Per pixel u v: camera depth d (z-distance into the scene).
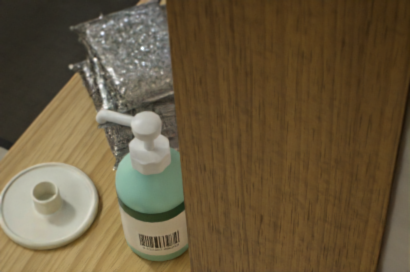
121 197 0.942
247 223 0.620
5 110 2.290
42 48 2.383
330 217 0.567
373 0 0.425
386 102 0.470
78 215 1.032
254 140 0.550
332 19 0.447
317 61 0.474
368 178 0.522
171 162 0.930
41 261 1.012
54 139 1.088
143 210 0.935
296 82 0.494
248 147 0.558
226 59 0.509
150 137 0.883
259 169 0.569
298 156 0.540
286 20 0.464
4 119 2.277
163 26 1.018
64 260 1.012
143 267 1.006
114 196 1.049
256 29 0.479
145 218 0.945
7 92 2.317
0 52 2.380
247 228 0.624
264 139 0.544
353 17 0.439
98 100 1.020
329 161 0.529
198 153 0.589
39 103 2.297
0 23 2.429
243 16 0.477
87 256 1.014
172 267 1.005
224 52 0.506
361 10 0.433
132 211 0.944
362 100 0.478
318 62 0.474
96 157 1.075
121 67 0.987
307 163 0.540
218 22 0.490
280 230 0.606
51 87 2.320
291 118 0.518
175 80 0.546
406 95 0.460
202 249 0.675
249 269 0.662
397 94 0.462
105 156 1.075
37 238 1.020
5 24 2.427
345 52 0.459
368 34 0.442
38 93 2.312
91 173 1.065
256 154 0.559
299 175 0.553
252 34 0.484
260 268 0.653
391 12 0.425
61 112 1.107
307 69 0.482
